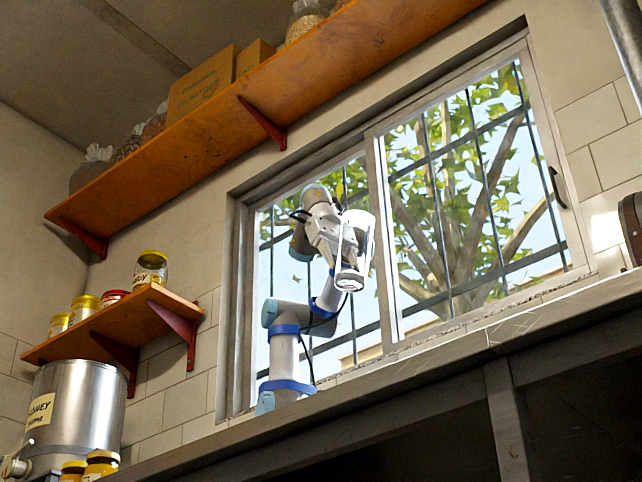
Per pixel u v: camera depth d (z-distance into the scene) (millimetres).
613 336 1020
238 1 2968
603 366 1034
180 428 2478
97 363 2447
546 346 1076
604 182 1869
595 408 1257
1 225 3080
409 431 1187
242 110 2752
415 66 2525
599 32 2088
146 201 3132
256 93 2691
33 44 3104
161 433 2528
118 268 3178
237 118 2782
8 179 3198
